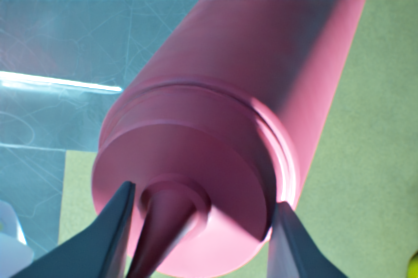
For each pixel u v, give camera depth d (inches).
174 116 8.19
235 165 8.19
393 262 73.71
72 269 6.48
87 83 18.32
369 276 72.34
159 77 8.71
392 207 73.36
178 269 8.93
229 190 8.33
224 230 8.56
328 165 69.49
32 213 19.20
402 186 73.86
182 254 8.83
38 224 19.29
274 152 8.60
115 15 18.58
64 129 19.52
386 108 72.52
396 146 73.30
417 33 74.10
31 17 17.59
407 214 74.32
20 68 17.52
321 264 7.17
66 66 18.04
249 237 8.53
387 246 73.26
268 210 8.35
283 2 10.55
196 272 8.89
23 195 19.08
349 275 71.17
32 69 17.65
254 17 9.97
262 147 8.43
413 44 73.90
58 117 19.43
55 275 6.36
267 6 10.31
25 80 17.67
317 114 9.71
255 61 9.10
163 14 20.71
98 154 8.54
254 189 8.26
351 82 70.40
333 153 69.71
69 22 18.03
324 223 69.53
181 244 8.77
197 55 9.00
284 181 8.76
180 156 8.29
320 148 68.99
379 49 71.86
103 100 20.00
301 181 8.93
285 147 8.67
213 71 8.68
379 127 72.19
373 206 72.21
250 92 8.58
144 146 8.34
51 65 17.87
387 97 72.53
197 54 9.03
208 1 10.73
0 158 18.76
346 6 12.03
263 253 66.53
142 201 8.47
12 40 17.40
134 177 8.53
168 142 8.25
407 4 73.37
